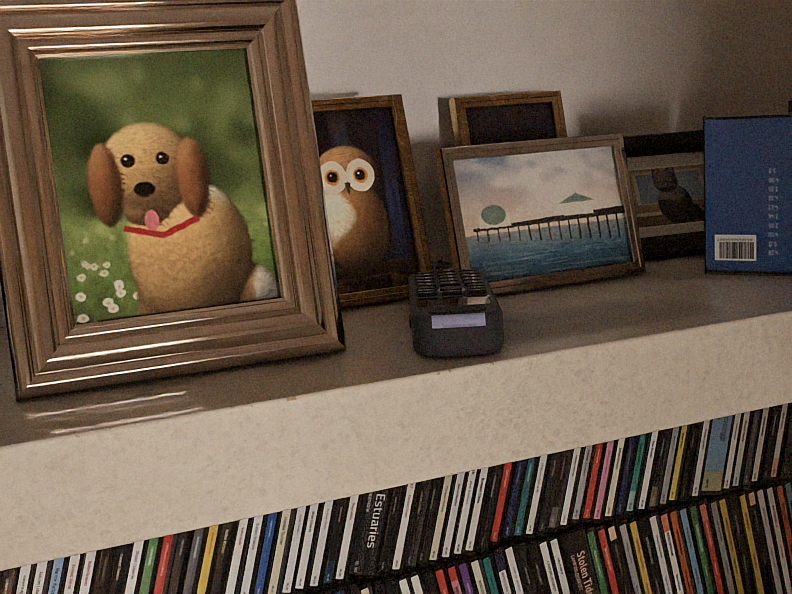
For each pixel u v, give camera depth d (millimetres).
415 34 1020
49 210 686
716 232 943
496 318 720
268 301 735
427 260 922
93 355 687
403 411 685
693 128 1158
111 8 709
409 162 926
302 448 662
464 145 1009
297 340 738
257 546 865
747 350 788
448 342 717
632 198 965
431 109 1036
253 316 728
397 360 725
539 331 782
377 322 841
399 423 685
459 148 907
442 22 1029
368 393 674
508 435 718
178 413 635
